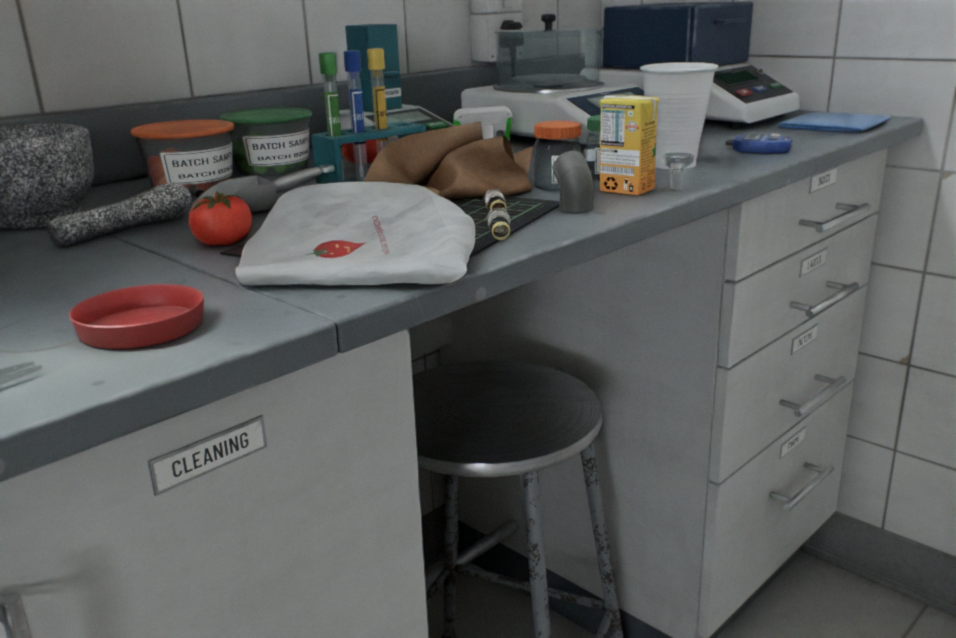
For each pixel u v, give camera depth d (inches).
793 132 52.80
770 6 61.28
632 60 57.92
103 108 44.30
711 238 46.59
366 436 29.26
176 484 24.29
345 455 28.77
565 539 61.74
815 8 59.22
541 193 39.49
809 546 71.50
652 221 35.80
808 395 58.08
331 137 39.80
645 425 53.53
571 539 61.29
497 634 63.43
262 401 25.81
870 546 67.69
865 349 63.46
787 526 61.00
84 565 22.95
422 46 58.29
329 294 27.10
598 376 55.11
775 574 68.37
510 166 38.85
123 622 24.20
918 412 62.09
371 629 31.75
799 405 53.93
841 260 56.64
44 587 22.30
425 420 44.48
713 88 54.50
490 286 29.38
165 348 23.32
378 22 55.25
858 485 66.91
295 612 28.81
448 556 57.51
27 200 34.80
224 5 47.61
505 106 50.46
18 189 34.38
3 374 21.69
